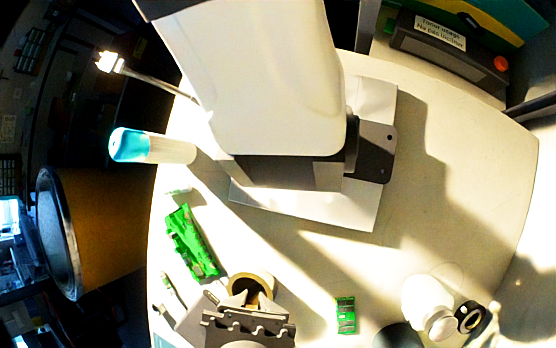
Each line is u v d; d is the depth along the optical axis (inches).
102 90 46.40
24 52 16.84
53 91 34.70
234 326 5.67
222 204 11.70
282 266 11.18
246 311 6.45
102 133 48.48
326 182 4.66
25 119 26.38
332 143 3.46
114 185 28.24
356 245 10.34
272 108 2.77
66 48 31.61
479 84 11.03
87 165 47.53
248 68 2.14
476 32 9.86
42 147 36.64
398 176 9.77
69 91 35.97
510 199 8.27
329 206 10.00
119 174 31.37
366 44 10.53
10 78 15.65
